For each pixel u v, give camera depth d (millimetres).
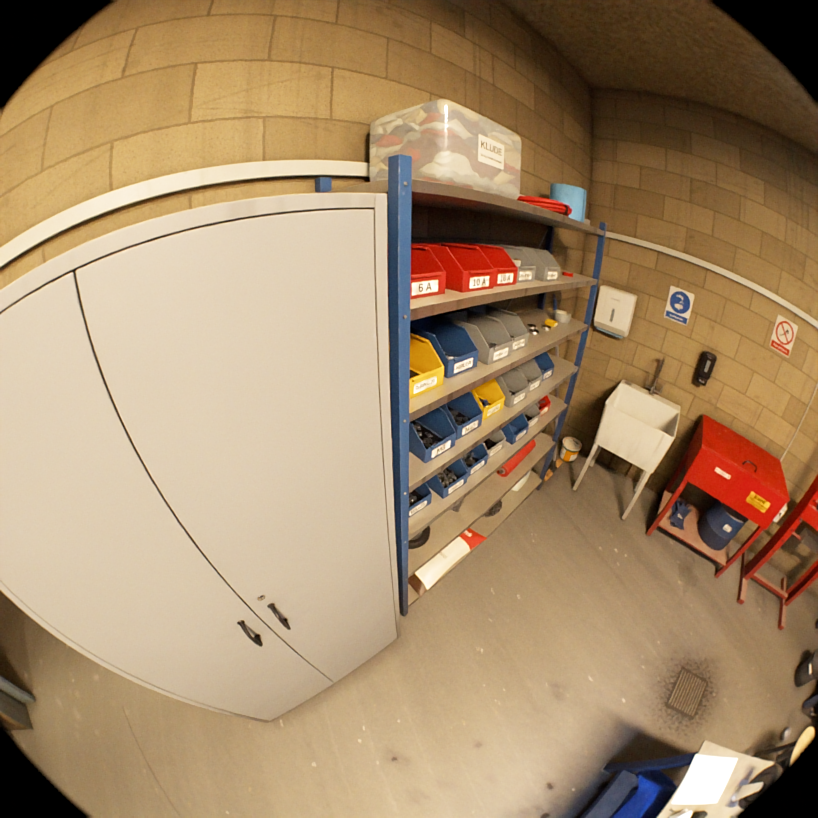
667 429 1973
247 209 301
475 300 831
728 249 1187
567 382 2696
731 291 1300
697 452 1503
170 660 459
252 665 688
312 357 471
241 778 653
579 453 2803
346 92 578
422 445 1064
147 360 295
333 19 368
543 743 905
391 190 531
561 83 1048
